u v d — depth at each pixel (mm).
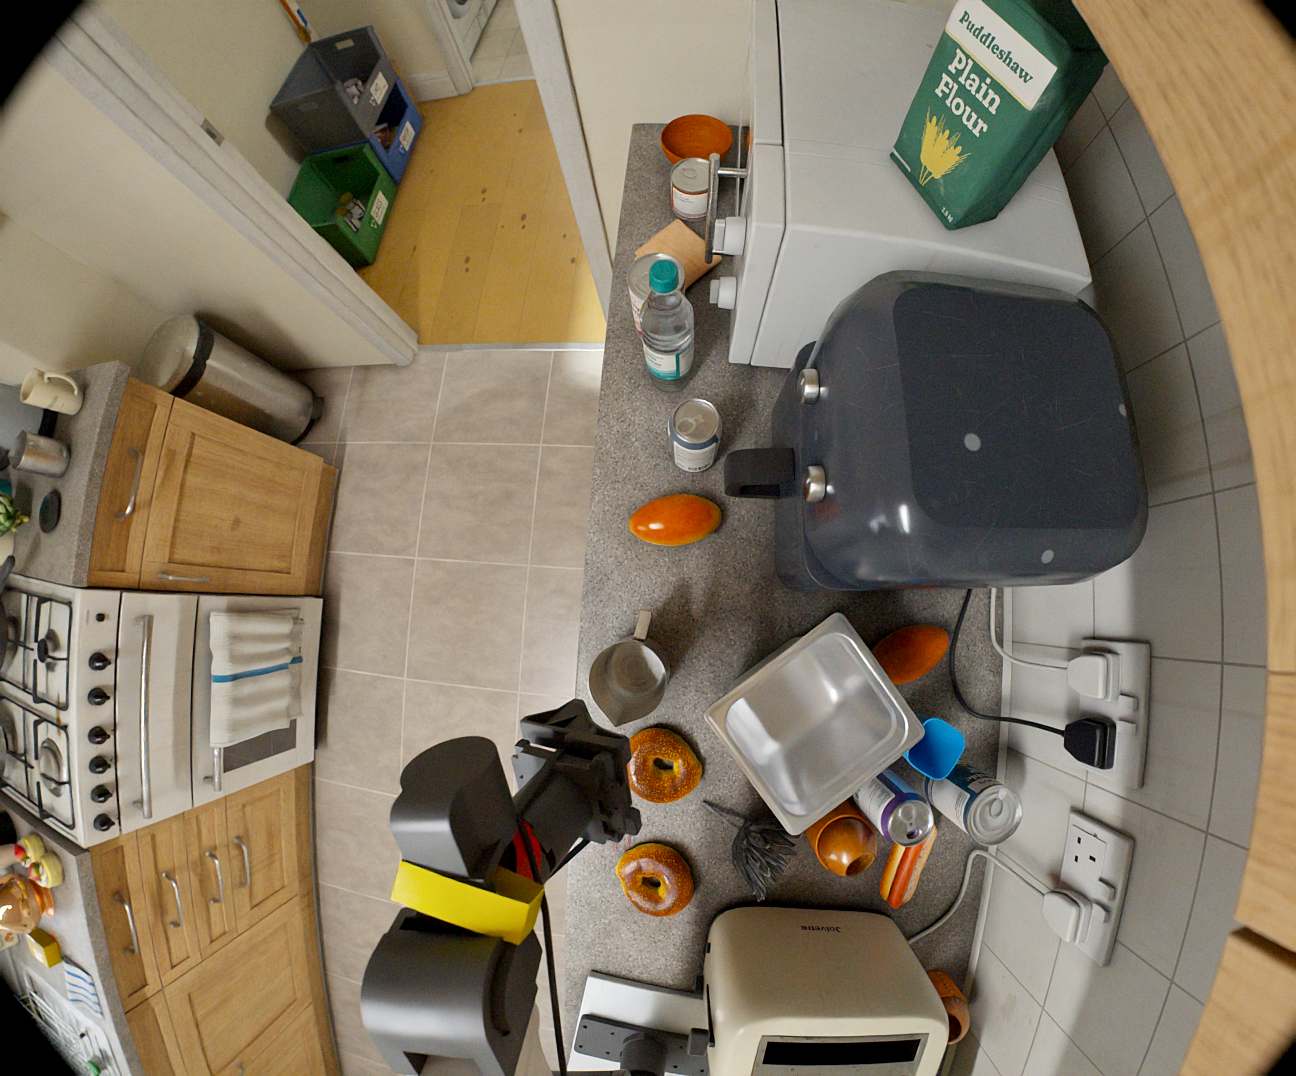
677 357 533
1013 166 282
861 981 391
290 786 1278
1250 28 52
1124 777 347
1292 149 56
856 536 324
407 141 1748
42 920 528
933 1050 335
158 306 1121
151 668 817
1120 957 298
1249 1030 51
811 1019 348
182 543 939
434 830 196
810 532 413
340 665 1497
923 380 300
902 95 385
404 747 1455
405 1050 151
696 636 586
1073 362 299
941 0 433
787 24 405
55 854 550
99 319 934
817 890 537
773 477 465
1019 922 450
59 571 633
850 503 322
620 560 602
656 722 573
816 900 535
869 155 373
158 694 830
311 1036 1129
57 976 507
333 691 1486
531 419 1592
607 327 647
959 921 521
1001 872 507
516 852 250
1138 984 267
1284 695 72
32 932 500
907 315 306
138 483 807
